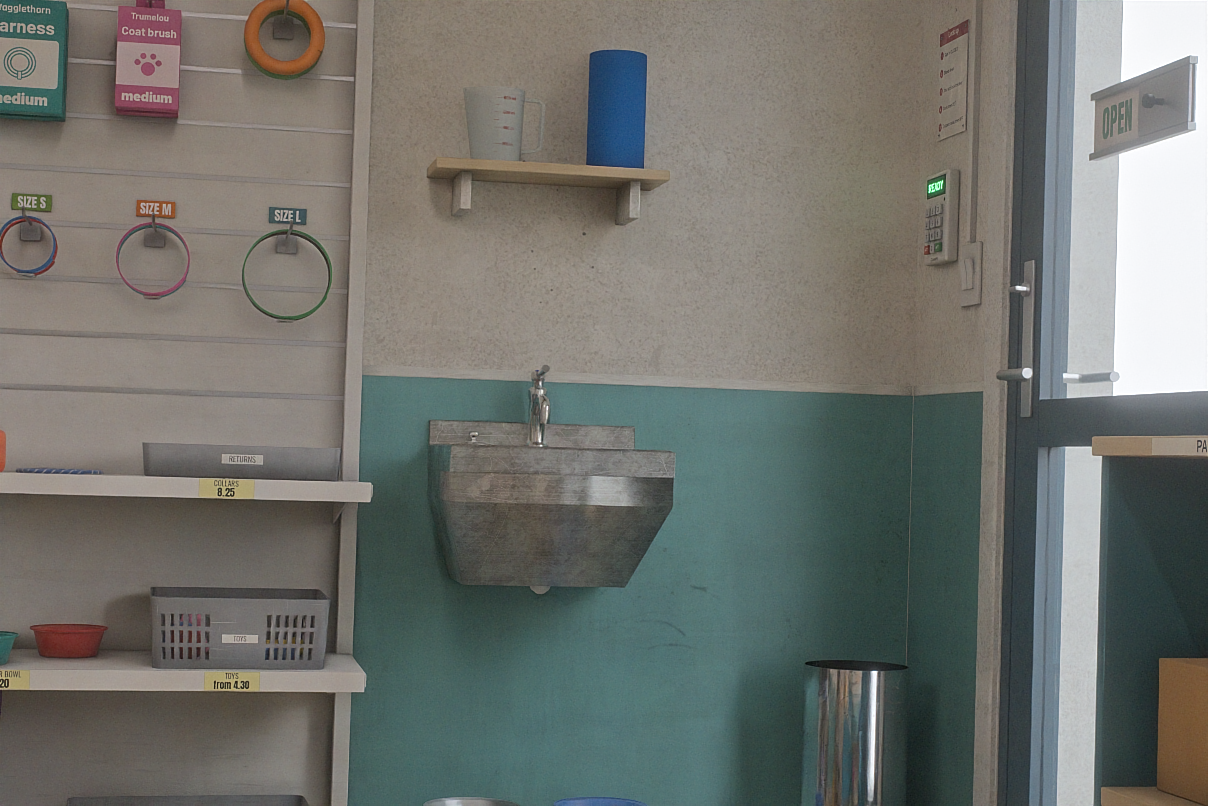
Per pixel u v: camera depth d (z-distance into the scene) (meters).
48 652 3.577
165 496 3.404
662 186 4.010
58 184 3.750
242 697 3.798
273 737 3.808
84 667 3.443
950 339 3.914
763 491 4.039
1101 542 2.373
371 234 3.896
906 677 3.836
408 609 3.897
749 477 4.034
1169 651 2.373
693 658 4.005
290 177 3.833
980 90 3.808
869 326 4.089
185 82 3.798
